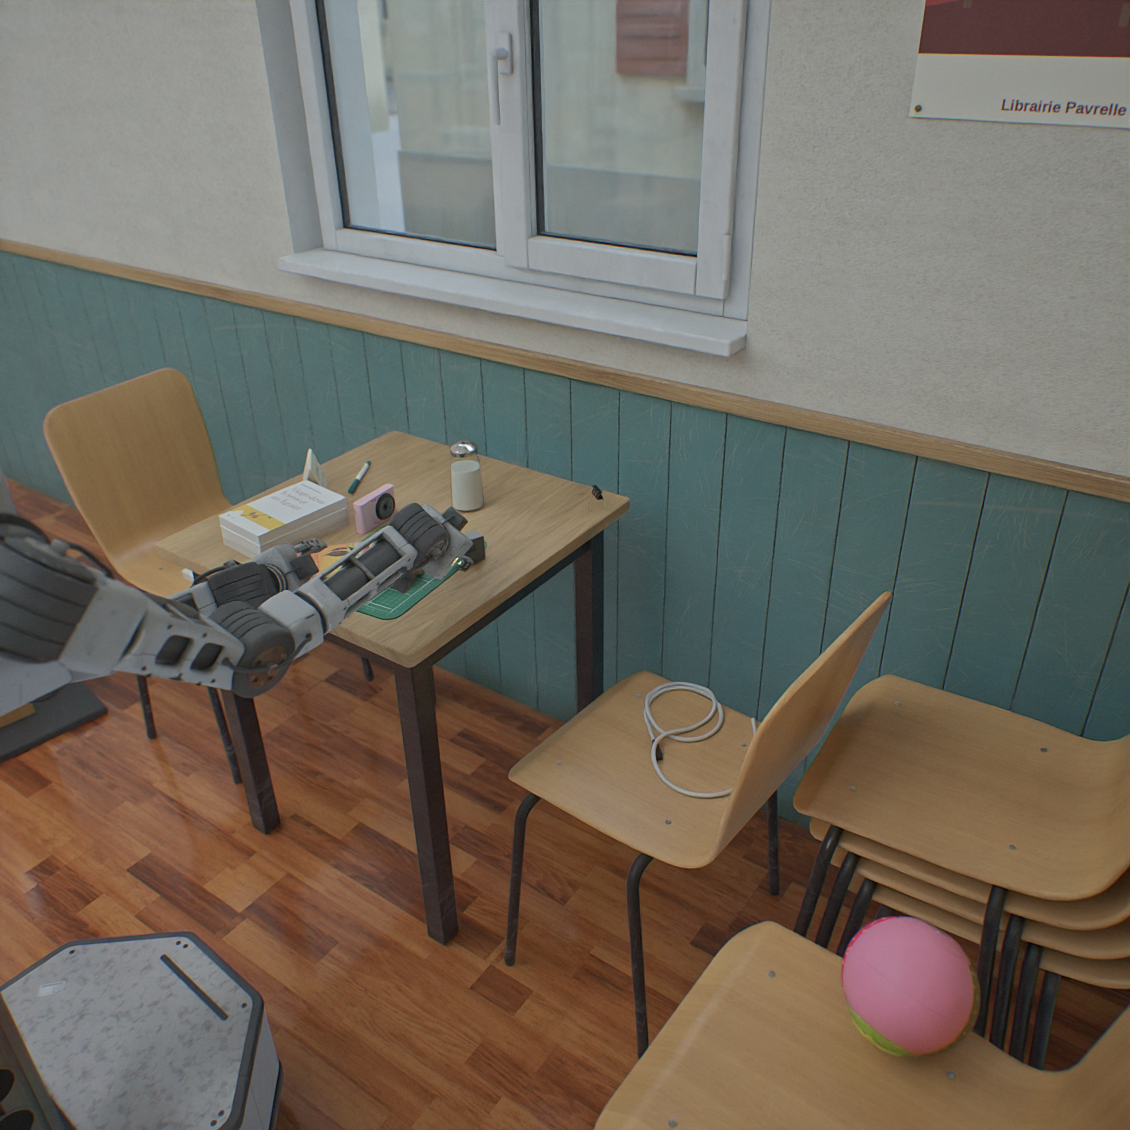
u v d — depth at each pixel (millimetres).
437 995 1858
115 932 1995
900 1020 1107
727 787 1682
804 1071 1162
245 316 2585
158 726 2551
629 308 1940
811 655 1995
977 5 1372
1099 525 1564
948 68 1424
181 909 2042
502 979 1885
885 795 1497
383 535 1396
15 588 893
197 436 2523
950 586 1756
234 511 1834
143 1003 1556
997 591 1709
